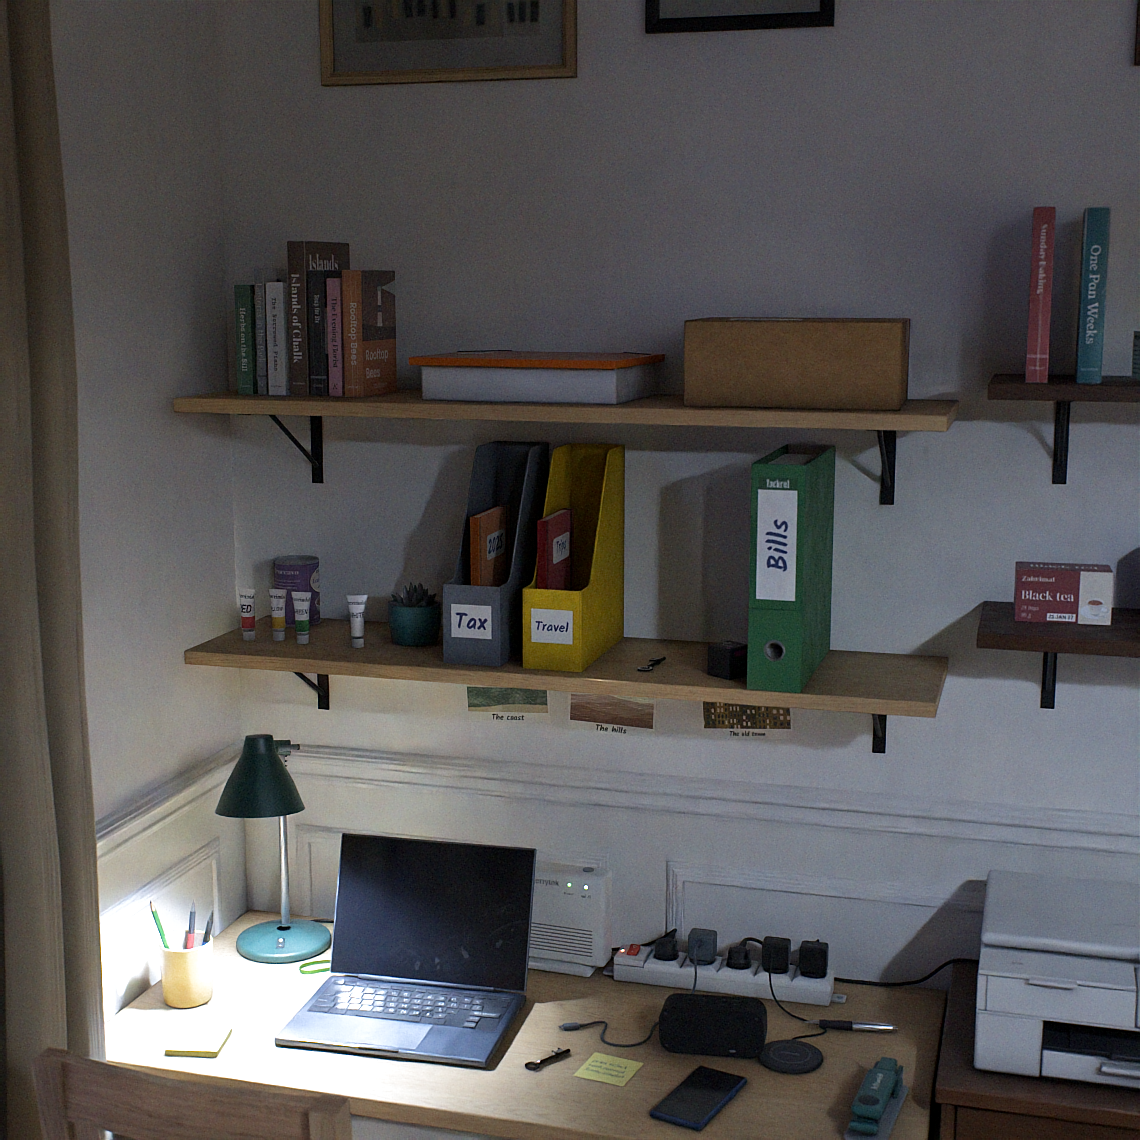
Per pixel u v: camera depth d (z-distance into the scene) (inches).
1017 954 86.22
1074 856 98.09
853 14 93.62
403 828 110.30
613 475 99.04
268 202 105.51
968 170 93.30
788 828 102.77
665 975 100.62
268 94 104.28
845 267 96.09
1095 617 90.10
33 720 79.59
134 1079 74.98
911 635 98.60
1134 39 89.77
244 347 99.07
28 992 81.56
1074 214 92.11
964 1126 84.38
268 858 113.60
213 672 108.30
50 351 79.95
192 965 97.21
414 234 103.12
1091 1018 83.12
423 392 95.07
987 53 91.98
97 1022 86.53
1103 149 91.13
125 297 95.80
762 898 103.79
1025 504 95.48
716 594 101.55
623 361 91.53
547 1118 85.00
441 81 100.44
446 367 94.36
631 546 102.56
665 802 104.38
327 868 112.19
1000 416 95.05
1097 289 84.90
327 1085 88.47
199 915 107.62
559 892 102.42
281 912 108.10
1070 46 90.73
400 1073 89.82
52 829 81.43
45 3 78.26
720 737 102.96
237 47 104.34
